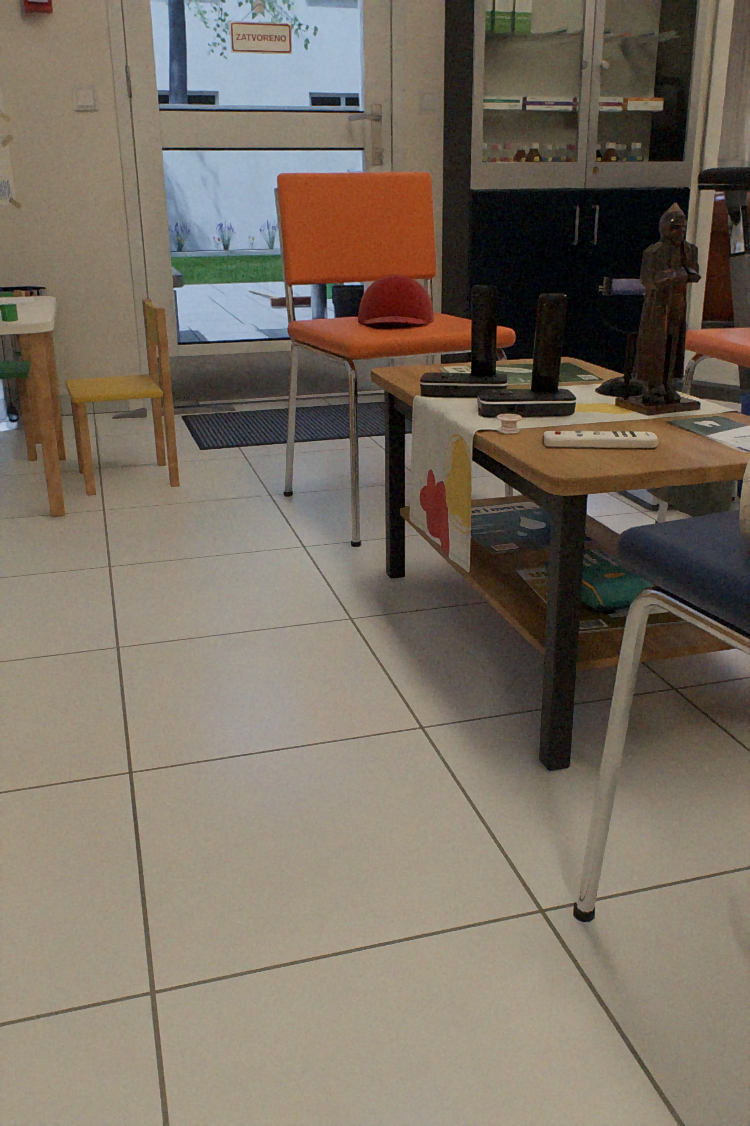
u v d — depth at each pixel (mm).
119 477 2998
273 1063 985
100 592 2142
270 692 1709
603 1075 968
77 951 1132
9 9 3350
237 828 1346
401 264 2662
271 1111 934
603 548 1896
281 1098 947
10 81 3420
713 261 5741
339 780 1453
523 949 1128
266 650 1865
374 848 1303
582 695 1688
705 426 1539
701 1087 954
